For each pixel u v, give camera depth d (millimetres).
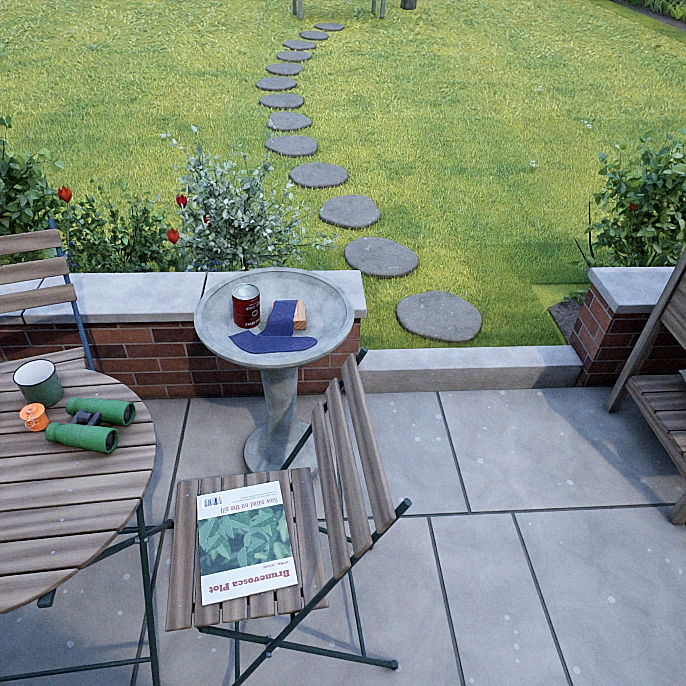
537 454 2099
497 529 1851
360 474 2002
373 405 2265
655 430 1984
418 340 2721
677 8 9566
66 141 4538
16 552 995
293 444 1931
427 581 1706
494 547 1801
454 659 1538
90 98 5328
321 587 1214
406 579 1709
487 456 2084
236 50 6931
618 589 1708
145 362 2124
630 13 9830
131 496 1091
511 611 1645
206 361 2142
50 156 2273
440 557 1768
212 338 1534
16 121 4840
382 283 3099
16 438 1190
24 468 1132
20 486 1099
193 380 2205
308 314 1694
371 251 3307
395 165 4371
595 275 2226
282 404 1795
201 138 4688
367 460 1051
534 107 5560
